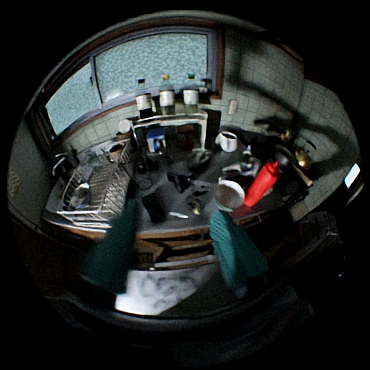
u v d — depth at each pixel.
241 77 0.280
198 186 0.374
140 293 0.215
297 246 0.719
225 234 0.075
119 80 0.270
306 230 0.807
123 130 0.439
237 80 0.302
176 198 0.345
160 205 0.314
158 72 0.297
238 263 0.052
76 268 0.559
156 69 0.278
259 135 0.600
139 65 0.230
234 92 0.370
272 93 0.309
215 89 0.396
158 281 0.253
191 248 0.922
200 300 0.208
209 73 0.315
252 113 0.471
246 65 0.202
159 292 0.227
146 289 0.229
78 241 0.676
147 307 0.180
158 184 0.382
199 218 0.302
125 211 0.062
